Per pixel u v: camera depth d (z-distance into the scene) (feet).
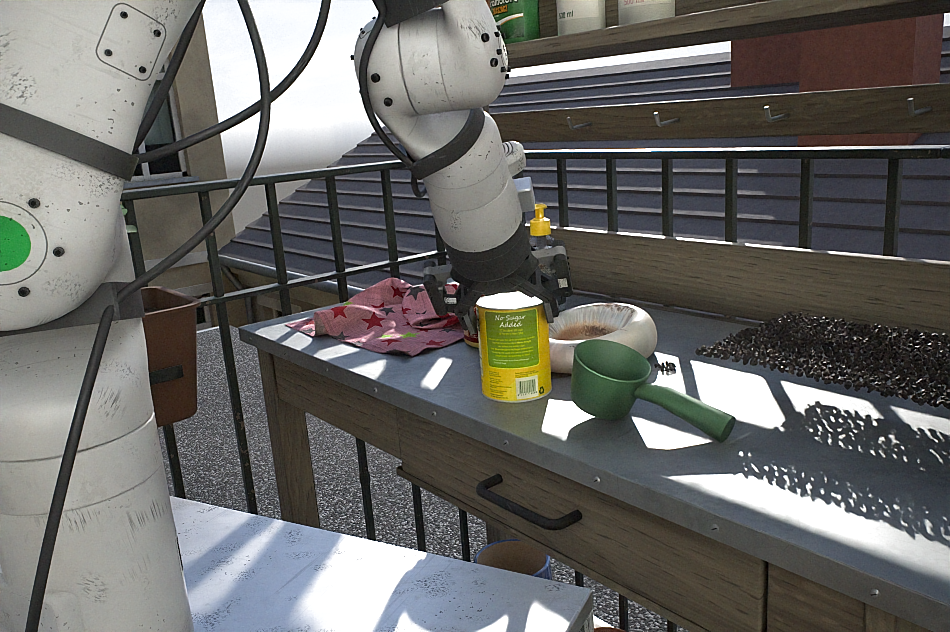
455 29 1.675
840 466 2.079
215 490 8.233
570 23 3.445
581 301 4.004
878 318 3.033
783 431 2.316
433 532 7.092
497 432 2.493
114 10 1.199
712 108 3.394
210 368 12.433
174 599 1.538
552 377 2.915
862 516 1.832
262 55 1.434
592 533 2.355
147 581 1.468
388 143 1.869
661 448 2.261
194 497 8.088
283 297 4.244
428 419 2.789
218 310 4.035
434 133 1.948
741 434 2.316
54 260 1.235
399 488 7.974
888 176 3.100
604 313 3.254
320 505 7.744
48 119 1.191
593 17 3.410
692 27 2.761
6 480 1.338
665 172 3.902
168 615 1.519
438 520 7.293
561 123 4.082
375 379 3.034
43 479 1.336
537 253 2.412
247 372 12.093
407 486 8.004
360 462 4.749
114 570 1.416
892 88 2.827
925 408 2.407
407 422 3.043
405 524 7.266
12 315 1.237
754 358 2.381
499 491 2.673
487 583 1.861
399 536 7.067
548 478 2.458
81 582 1.392
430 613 1.765
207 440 9.570
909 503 1.874
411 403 2.854
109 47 1.209
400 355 3.316
